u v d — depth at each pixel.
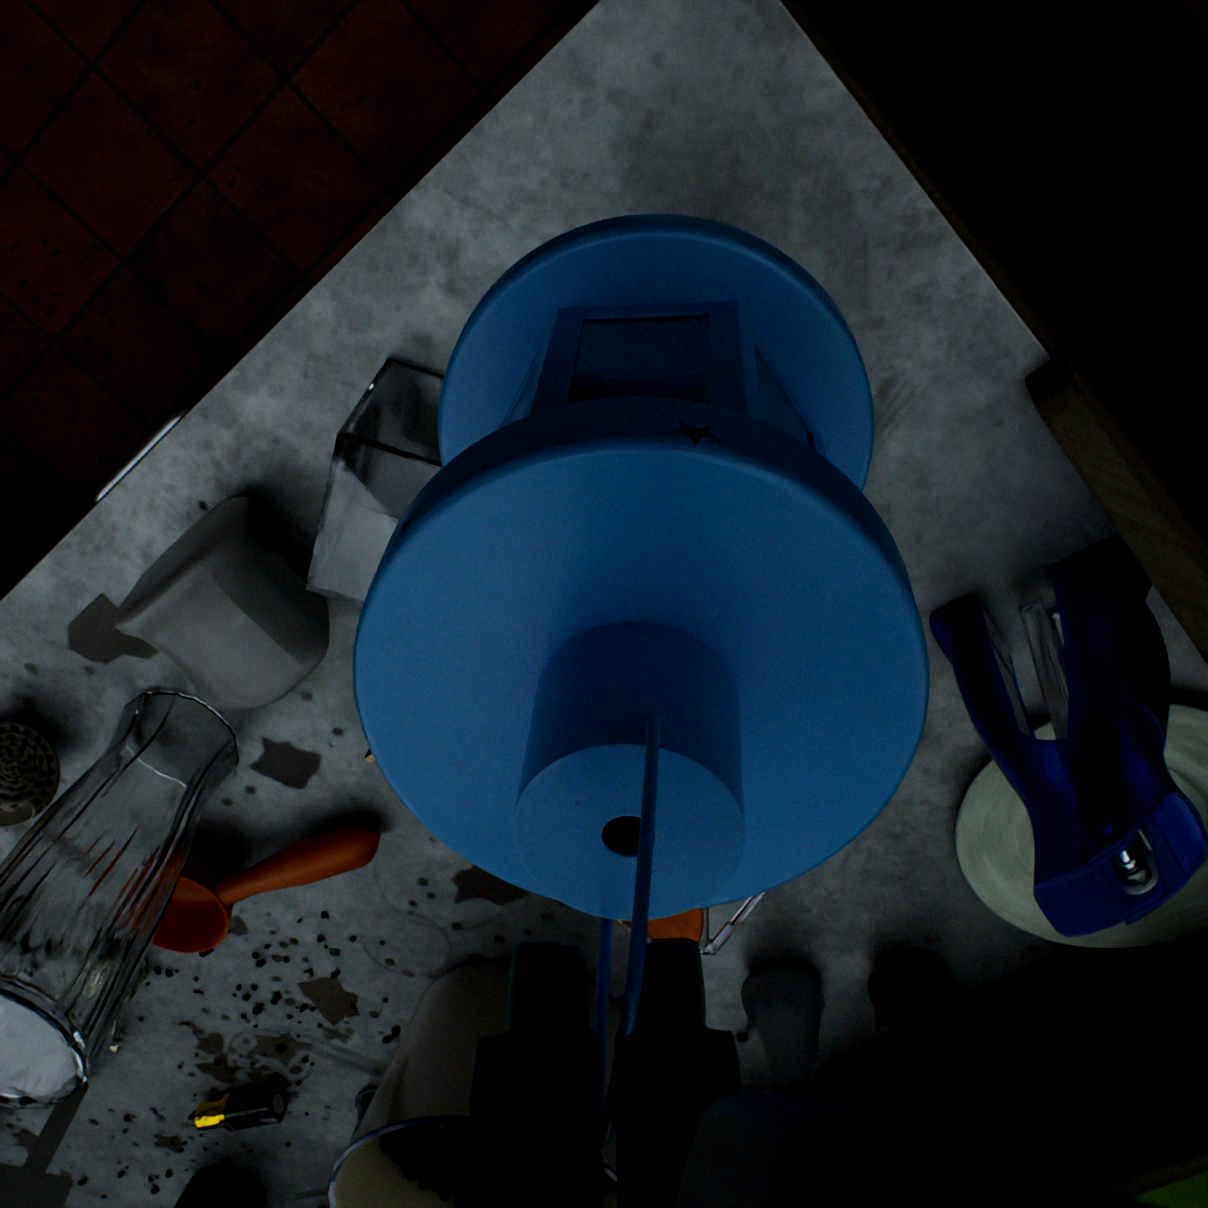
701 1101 0.168
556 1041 0.181
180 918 0.747
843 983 0.737
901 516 0.569
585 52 0.479
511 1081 0.172
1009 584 0.581
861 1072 0.777
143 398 1.601
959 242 0.501
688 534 0.248
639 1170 0.158
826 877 0.693
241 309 1.520
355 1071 0.836
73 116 1.417
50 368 1.593
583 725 0.233
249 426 0.583
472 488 0.246
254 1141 0.893
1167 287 1.345
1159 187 1.325
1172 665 0.595
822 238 0.506
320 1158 0.895
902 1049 0.686
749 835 0.287
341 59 1.351
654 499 0.244
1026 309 0.515
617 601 0.257
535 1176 0.157
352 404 0.571
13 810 0.672
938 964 0.710
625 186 0.504
